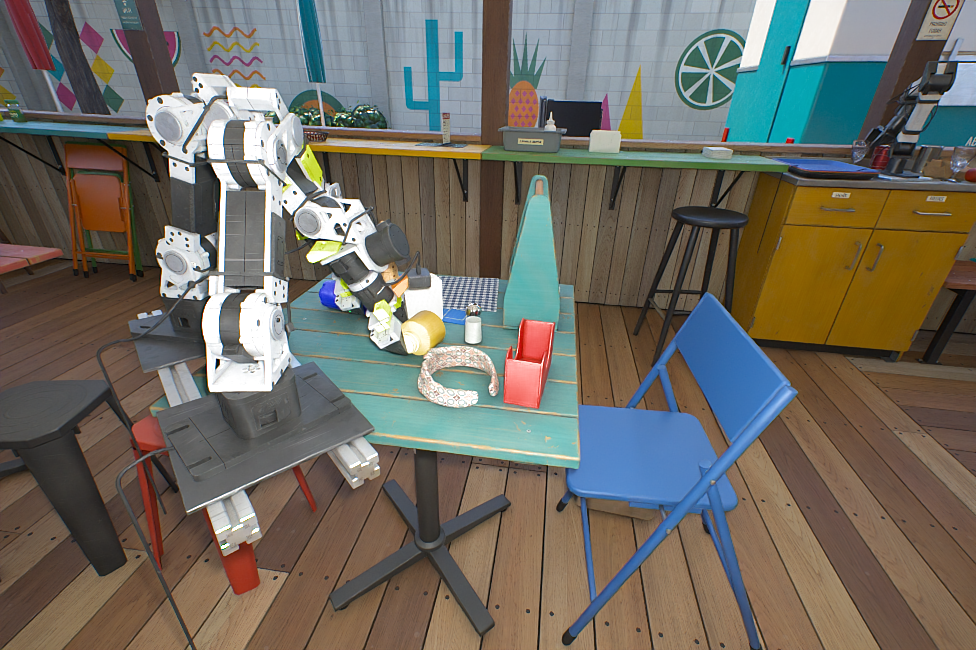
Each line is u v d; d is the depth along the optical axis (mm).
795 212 2132
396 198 2846
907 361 2417
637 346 2482
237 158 572
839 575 1319
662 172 2556
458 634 1142
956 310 2261
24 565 1288
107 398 1275
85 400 1222
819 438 1845
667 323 2204
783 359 2399
